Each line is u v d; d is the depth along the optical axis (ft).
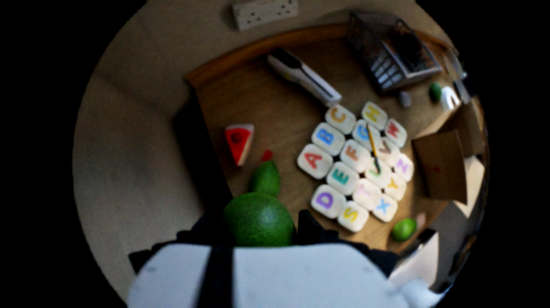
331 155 1.478
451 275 3.354
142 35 0.576
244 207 0.438
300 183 1.494
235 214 0.429
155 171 1.270
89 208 0.361
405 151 1.504
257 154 1.514
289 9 0.964
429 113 1.533
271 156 1.507
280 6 0.906
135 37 0.531
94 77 0.368
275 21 1.173
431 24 0.933
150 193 1.092
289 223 0.452
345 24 1.374
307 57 1.577
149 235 0.871
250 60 1.555
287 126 1.528
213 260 0.194
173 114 1.863
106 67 0.486
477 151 0.922
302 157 1.474
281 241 0.410
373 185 1.423
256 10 0.883
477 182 0.799
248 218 0.415
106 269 0.259
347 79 1.558
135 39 0.551
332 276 0.169
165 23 0.640
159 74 1.119
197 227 0.339
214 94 1.557
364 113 1.466
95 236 0.323
